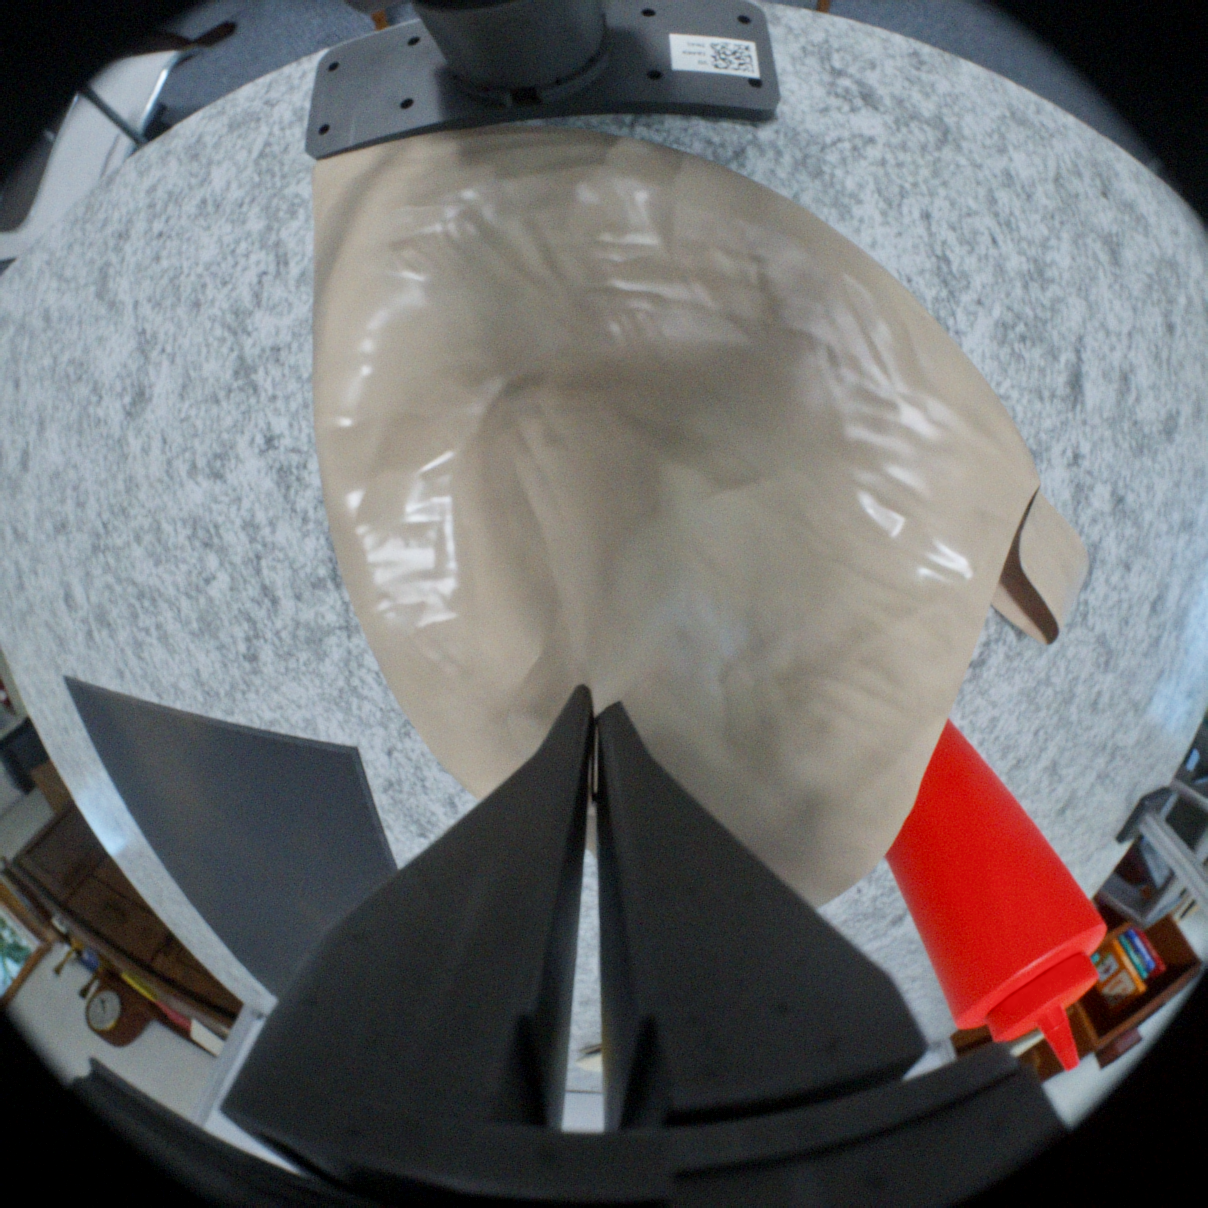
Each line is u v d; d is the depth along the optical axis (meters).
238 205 0.145
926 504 0.120
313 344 0.142
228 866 0.323
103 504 0.205
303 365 0.176
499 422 0.140
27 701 0.298
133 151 0.360
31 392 0.177
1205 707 0.207
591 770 0.087
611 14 0.103
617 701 0.087
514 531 0.147
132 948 0.667
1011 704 0.214
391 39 0.107
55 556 0.223
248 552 0.210
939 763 0.144
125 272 0.153
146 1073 0.567
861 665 0.115
